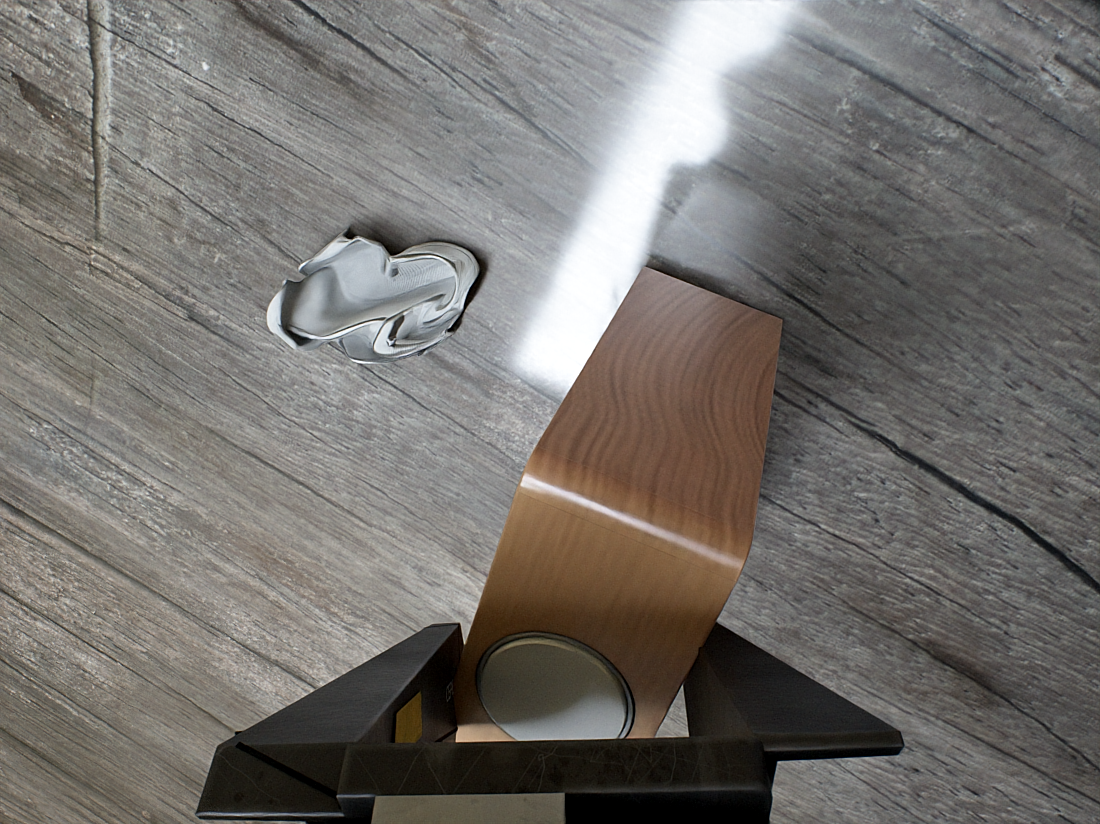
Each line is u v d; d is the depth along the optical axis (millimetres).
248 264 312
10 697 474
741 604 320
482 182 276
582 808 108
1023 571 285
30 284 343
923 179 242
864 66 234
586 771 108
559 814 104
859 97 238
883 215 249
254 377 334
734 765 107
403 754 111
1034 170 234
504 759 110
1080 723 304
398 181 284
